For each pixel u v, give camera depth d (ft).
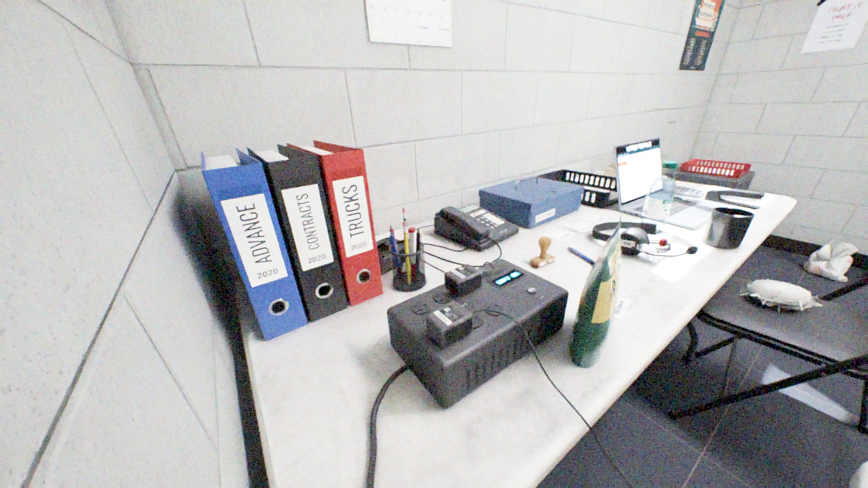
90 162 0.789
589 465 3.297
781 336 2.887
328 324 1.945
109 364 0.565
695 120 7.664
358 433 1.290
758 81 6.948
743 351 4.622
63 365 0.449
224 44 2.093
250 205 1.533
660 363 4.488
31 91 0.623
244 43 2.152
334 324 1.943
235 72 2.177
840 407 3.759
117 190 0.912
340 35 2.480
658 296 2.056
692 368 4.382
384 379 1.537
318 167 1.664
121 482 0.487
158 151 1.788
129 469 0.518
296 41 2.323
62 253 0.540
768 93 6.877
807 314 3.115
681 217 3.196
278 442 1.270
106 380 0.539
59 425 0.405
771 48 6.661
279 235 1.665
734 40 7.069
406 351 1.510
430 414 1.353
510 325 1.438
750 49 6.910
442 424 1.309
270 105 2.365
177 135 2.111
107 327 0.601
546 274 2.374
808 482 3.067
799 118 6.619
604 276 1.305
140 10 1.825
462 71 3.260
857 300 5.577
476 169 3.863
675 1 5.243
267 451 1.244
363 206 1.899
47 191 0.559
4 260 0.408
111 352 0.585
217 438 1.043
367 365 1.624
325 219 1.785
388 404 1.408
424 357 1.335
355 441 1.259
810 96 6.418
